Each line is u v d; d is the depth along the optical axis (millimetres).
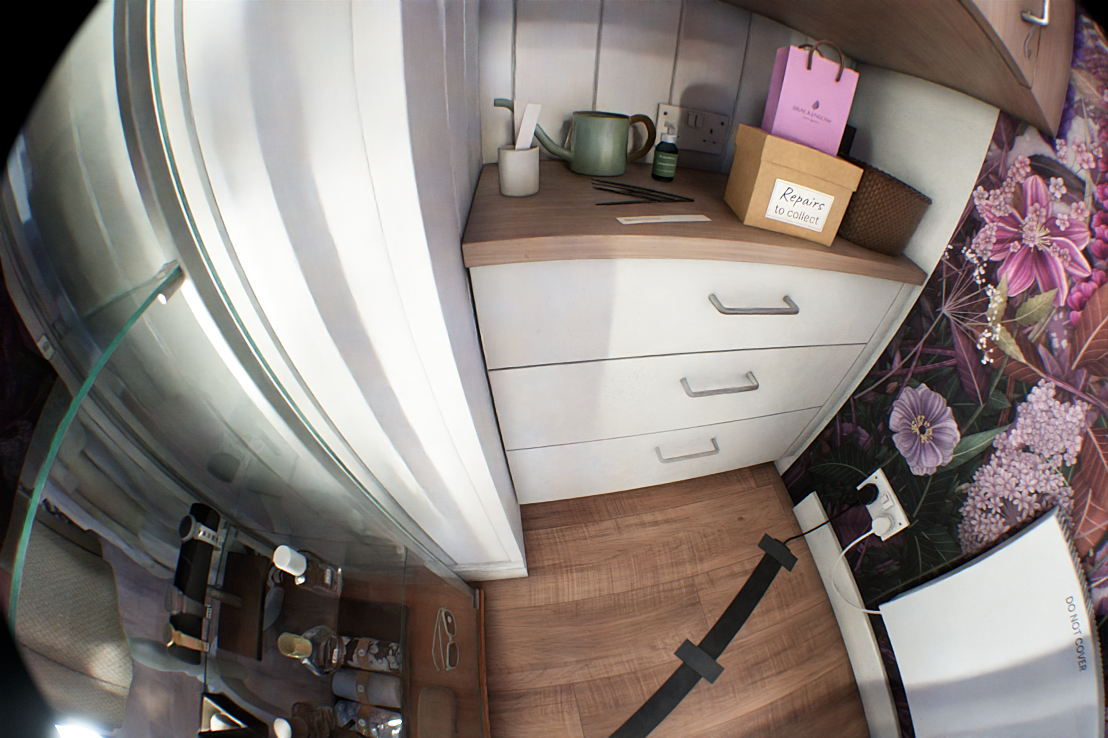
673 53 427
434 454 350
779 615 704
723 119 526
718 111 520
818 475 814
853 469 691
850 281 448
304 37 75
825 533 762
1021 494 270
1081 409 164
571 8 348
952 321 410
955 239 365
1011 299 281
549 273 370
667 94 490
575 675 615
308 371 233
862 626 584
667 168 481
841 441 730
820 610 702
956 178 319
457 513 468
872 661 521
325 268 178
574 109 496
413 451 339
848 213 415
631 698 583
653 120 528
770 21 363
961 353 399
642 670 628
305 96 100
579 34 388
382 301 209
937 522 446
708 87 481
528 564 783
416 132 150
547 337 437
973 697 197
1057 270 181
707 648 655
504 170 379
